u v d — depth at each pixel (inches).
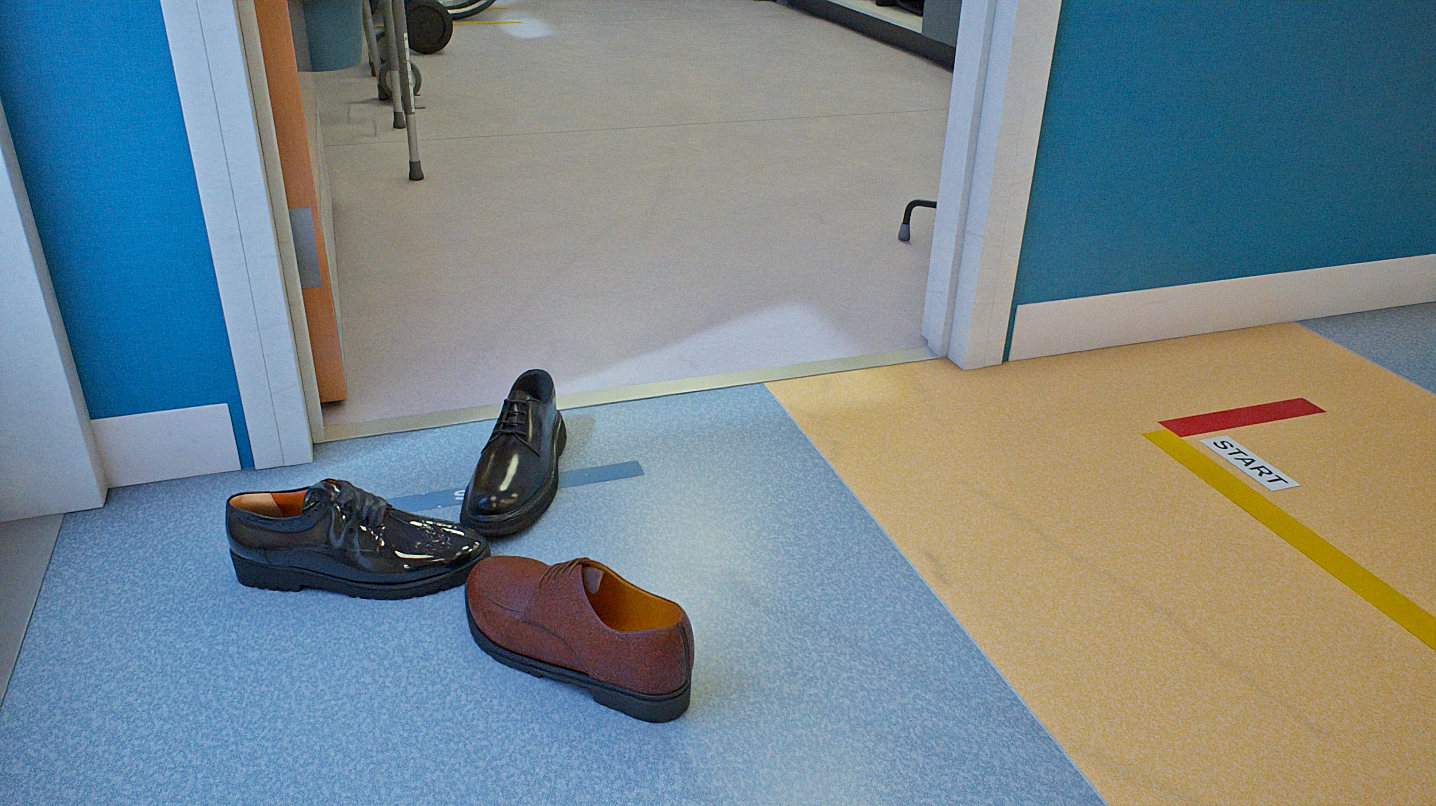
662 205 97.01
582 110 128.08
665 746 40.17
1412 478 58.49
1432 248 78.76
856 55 163.54
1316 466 59.36
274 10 52.20
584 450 58.91
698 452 59.03
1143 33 62.49
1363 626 47.34
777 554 50.94
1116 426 62.81
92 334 51.00
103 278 50.05
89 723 40.46
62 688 42.03
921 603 47.98
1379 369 70.51
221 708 41.31
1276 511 55.24
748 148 114.87
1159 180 67.71
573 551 50.74
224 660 43.64
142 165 48.45
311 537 46.41
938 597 48.37
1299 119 69.20
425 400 63.50
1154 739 41.10
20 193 46.47
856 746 40.41
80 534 50.95
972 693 43.05
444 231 89.48
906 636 45.99
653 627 42.83
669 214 94.83
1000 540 52.40
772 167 108.70
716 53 162.13
